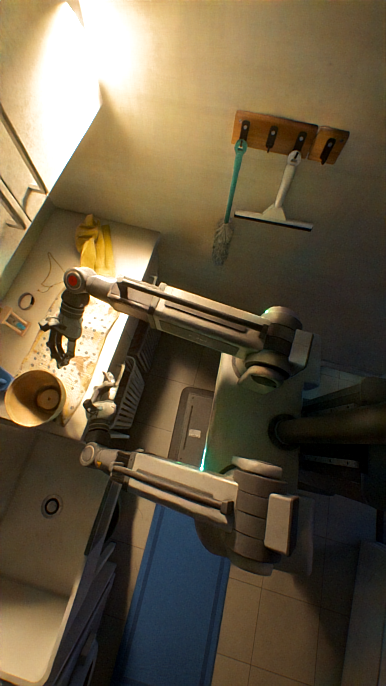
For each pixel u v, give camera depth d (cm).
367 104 56.5
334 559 150.9
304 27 49.1
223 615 141.9
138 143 77.6
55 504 109.1
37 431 88.3
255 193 82.1
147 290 58.0
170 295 57.5
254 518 45.5
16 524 106.9
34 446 116.6
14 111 45.1
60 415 84.0
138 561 149.0
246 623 140.9
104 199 101.1
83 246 99.1
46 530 106.4
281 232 93.0
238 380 69.3
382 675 115.6
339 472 50.9
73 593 74.4
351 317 127.9
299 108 60.2
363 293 110.3
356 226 83.2
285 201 81.9
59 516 108.0
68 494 110.7
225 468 64.3
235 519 47.2
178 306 59.5
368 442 35.6
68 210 111.8
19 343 92.0
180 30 53.8
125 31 56.2
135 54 59.2
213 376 184.6
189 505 52.2
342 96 56.4
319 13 47.2
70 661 87.5
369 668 121.6
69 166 91.5
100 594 119.1
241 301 141.2
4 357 90.3
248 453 65.6
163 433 171.7
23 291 98.7
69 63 54.2
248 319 58.7
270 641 138.7
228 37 52.9
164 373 184.7
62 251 104.9
